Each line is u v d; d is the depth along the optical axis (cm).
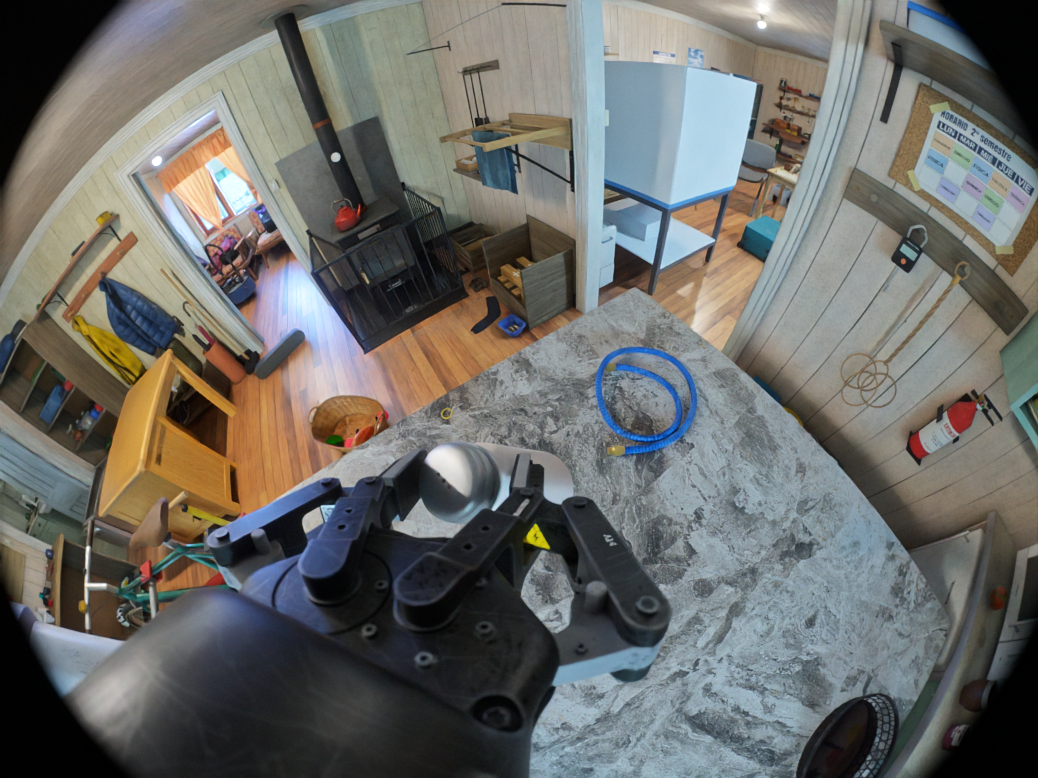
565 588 43.8
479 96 147.4
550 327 199.1
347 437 166.5
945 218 24.6
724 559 42.2
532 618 5.6
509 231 191.1
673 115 108.8
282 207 169.5
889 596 27.9
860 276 53.9
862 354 58.8
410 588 5.3
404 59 141.6
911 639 20.1
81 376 87.0
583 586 7.8
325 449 164.4
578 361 69.2
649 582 6.3
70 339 77.6
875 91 22.9
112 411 115.4
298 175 159.8
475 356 191.8
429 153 209.7
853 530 38.2
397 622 5.1
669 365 66.0
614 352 65.9
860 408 69.2
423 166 215.3
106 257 83.8
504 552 8.5
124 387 135.6
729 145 136.1
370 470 59.0
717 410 58.3
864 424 69.2
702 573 41.7
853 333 63.2
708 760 22.1
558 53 87.8
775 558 40.1
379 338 212.4
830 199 51.0
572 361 69.4
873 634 25.1
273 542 7.6
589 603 6.2
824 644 28.3
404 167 207.1
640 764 24.3
